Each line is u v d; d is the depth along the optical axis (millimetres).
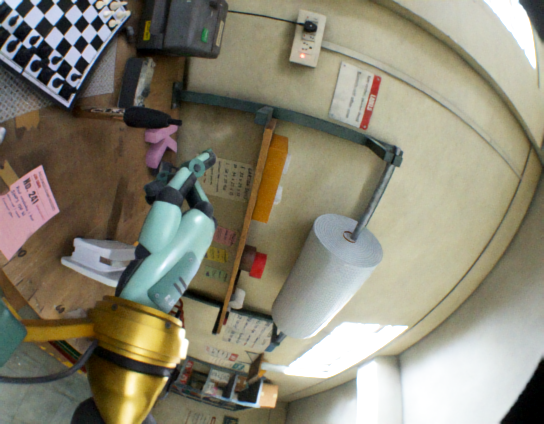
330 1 428
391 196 699
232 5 507
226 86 661
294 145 710
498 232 554
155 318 92
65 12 152
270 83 625
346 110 601
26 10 87
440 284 831
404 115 546
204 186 875
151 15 329
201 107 717
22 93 170
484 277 705
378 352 1310
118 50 335
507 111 300
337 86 571
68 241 358
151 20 313
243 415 2750
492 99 332
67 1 141
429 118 514
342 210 783
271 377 2048
